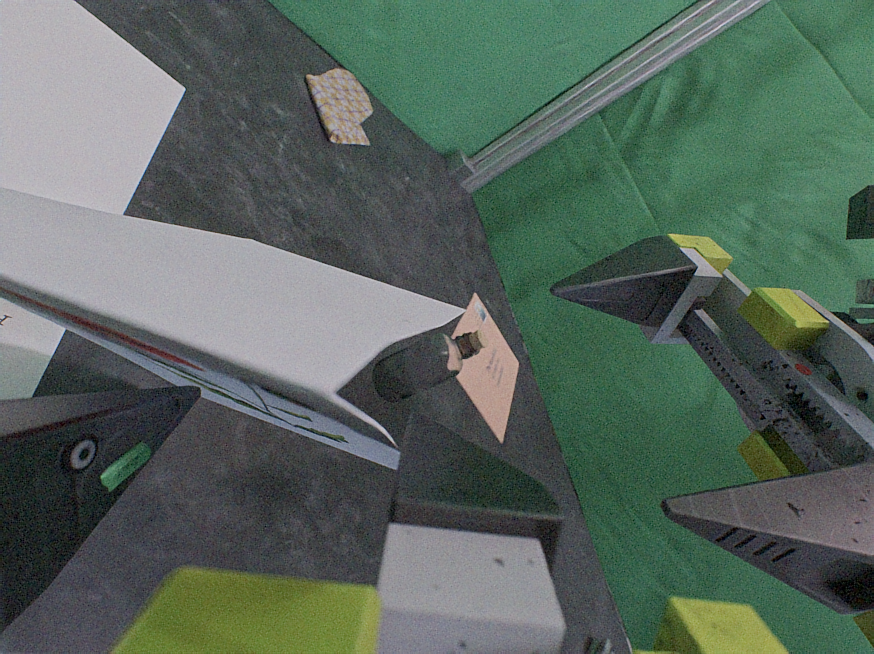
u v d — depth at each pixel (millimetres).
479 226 788
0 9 224
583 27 609
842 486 105
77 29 257
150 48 300
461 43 577
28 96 217
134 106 268
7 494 66
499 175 804
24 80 219
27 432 69
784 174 561
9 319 175
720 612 55
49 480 74
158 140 273
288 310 58
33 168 206
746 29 615
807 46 569
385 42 554
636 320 191
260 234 316
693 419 577
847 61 542
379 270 434
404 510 62
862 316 197
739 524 102
